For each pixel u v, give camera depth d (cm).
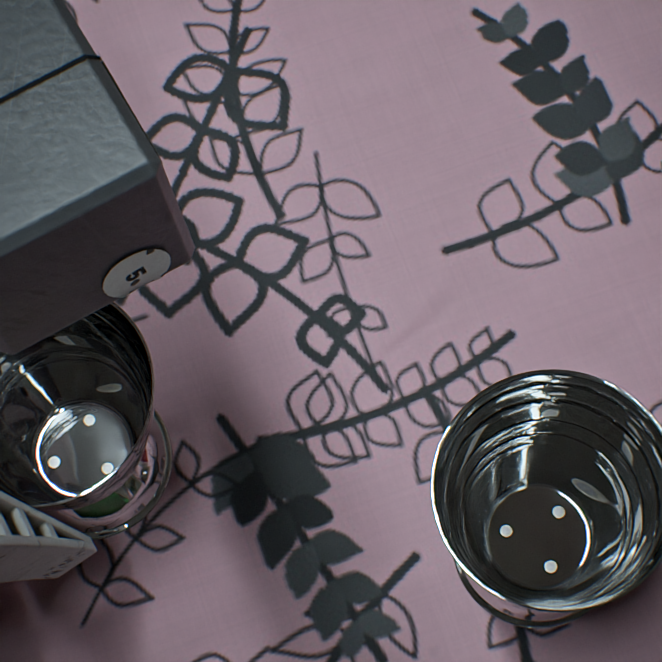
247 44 45.5
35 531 34.2
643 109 44.2
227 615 40.3
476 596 39.9
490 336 42.3
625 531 37.3
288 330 42.7
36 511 33.9
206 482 41.4
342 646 39.9
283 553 40.7
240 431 41.8
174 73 45.3
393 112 44.6
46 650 40.2
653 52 44.8
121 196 19.8
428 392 41.9
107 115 20.1
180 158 44.5
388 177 43.9
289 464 41.5
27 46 20.7
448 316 42.5
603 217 43.2
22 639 40.3
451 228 43.4
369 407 41.8
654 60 44.7
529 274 42.8
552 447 38.3
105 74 20.5
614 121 44.1
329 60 45.2
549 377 35.3
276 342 42.6
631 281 42.6
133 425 40.5
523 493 39.7
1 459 39.1
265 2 45.9
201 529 41.0
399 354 42.3
